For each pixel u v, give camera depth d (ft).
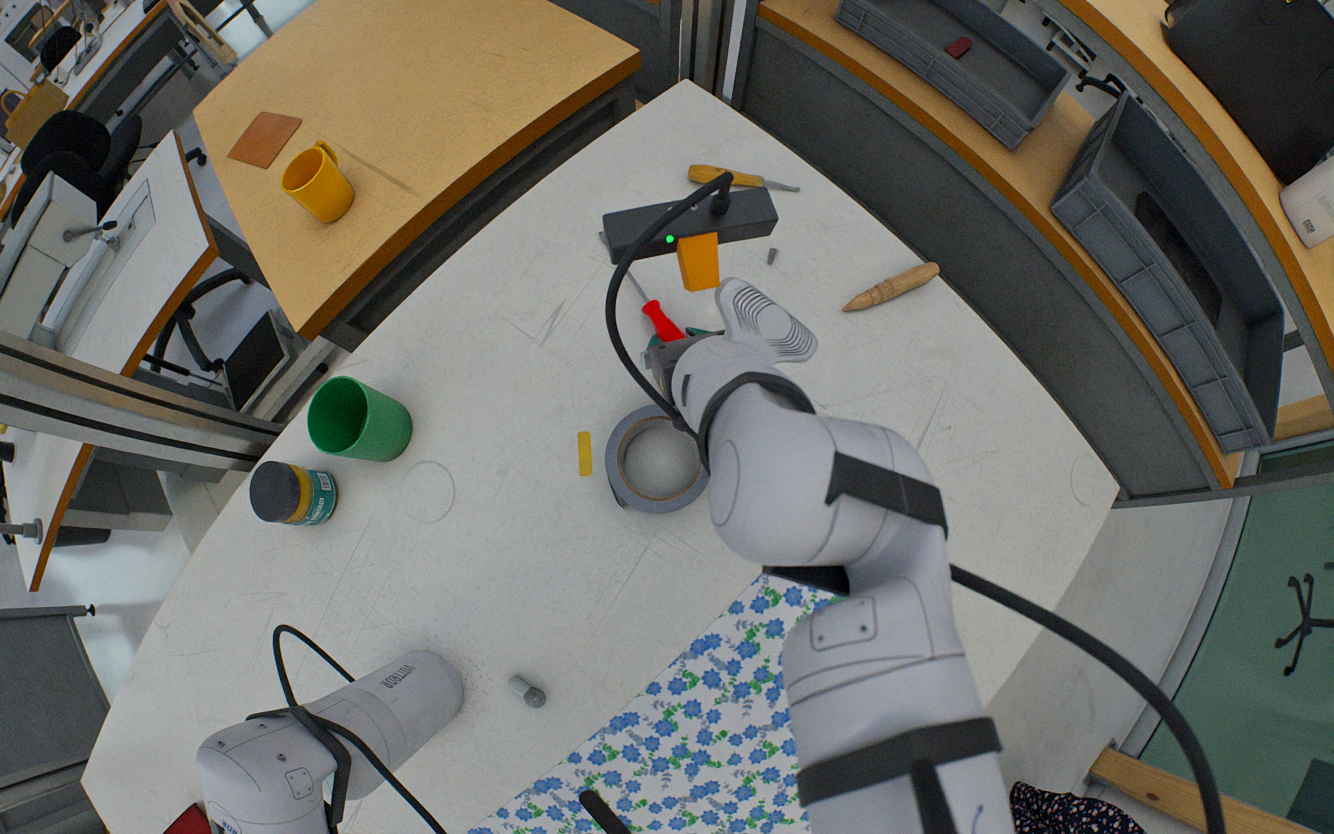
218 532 1.660
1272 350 1.542
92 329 1.827
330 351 4.102
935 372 1.812
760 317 1.124
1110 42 1.059
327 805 0.732
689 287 1.128
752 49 2.680
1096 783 3.289
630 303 1.867
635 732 1.532
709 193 0.942
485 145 2.046
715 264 1.110
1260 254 0.985
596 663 1.590
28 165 2.057
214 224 2.299
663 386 1.312
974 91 1.980
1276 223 0.835
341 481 1.719
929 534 0.572
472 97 2.120
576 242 1.925
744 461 0.630
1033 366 2.827
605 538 1.685
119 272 1.908
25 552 1.481
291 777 0.640
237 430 1.652
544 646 1.601
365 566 1.651
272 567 1.637
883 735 0.388
